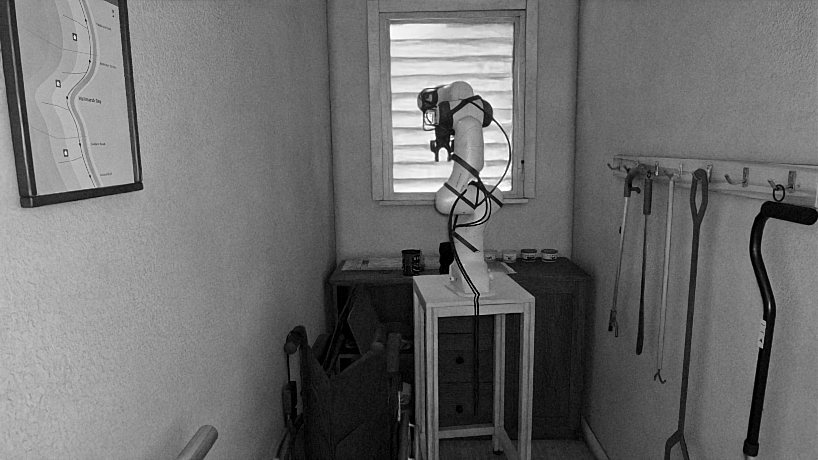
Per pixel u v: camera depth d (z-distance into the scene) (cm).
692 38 144.6
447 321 233.8
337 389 119.0
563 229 266.2
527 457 196.0
